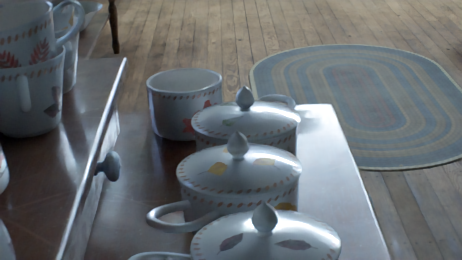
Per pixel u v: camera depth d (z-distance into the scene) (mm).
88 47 3087
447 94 3019
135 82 3301
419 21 4057
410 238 2044
